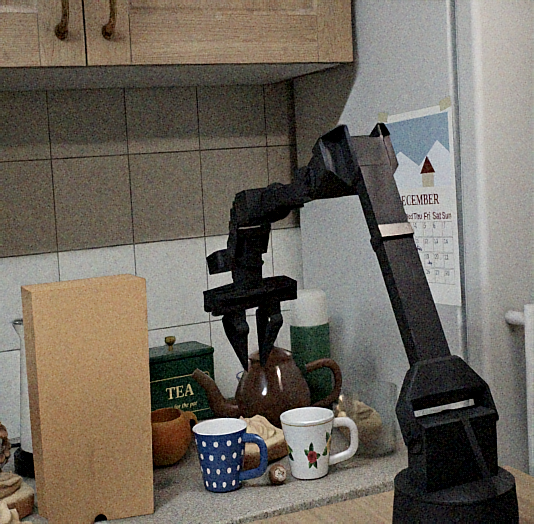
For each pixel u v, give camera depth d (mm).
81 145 1697
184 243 1794
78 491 1193
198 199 1803
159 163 1764
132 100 1735
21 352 1451
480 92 1310
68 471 1183
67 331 1166
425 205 1447
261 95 1852
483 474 872
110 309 1187
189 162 1791
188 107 1785
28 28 1333
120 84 1656
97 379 1187
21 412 1453
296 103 1832
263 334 1414
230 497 1274
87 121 1699
